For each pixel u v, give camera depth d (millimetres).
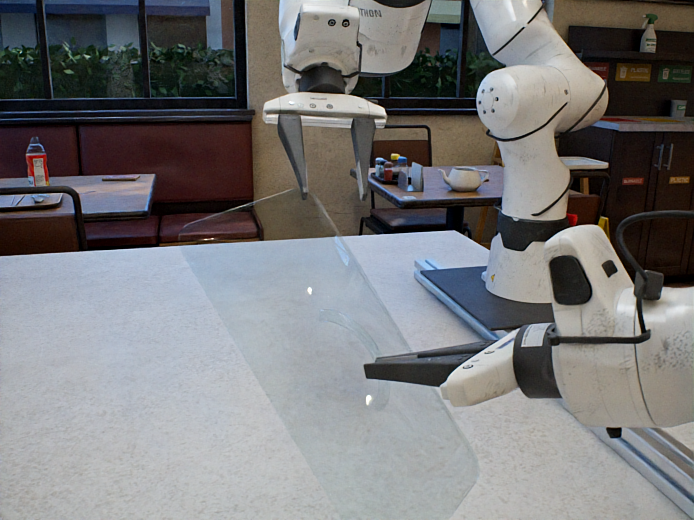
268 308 1165
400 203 2244
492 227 3798
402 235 1681
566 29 3552
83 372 911
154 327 1073
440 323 1108
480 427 788
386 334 1060
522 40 1038
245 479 682
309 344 1018
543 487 674
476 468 706
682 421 367
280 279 1323
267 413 814
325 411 821
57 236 1630
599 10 3566
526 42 1040
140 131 3106
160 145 3142
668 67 3736
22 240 1615
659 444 681
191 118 3134
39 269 1364
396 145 3324
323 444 748
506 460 721
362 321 1112
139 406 824
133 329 1063
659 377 352
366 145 670
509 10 1030
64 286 1262
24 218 1589
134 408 819
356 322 1108
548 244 391
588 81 1030
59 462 702
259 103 3274
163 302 1186
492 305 1065
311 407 830
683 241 3513
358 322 1108
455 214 2670
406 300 1215
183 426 780
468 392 404
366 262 1446
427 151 3372
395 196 2308
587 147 3446
